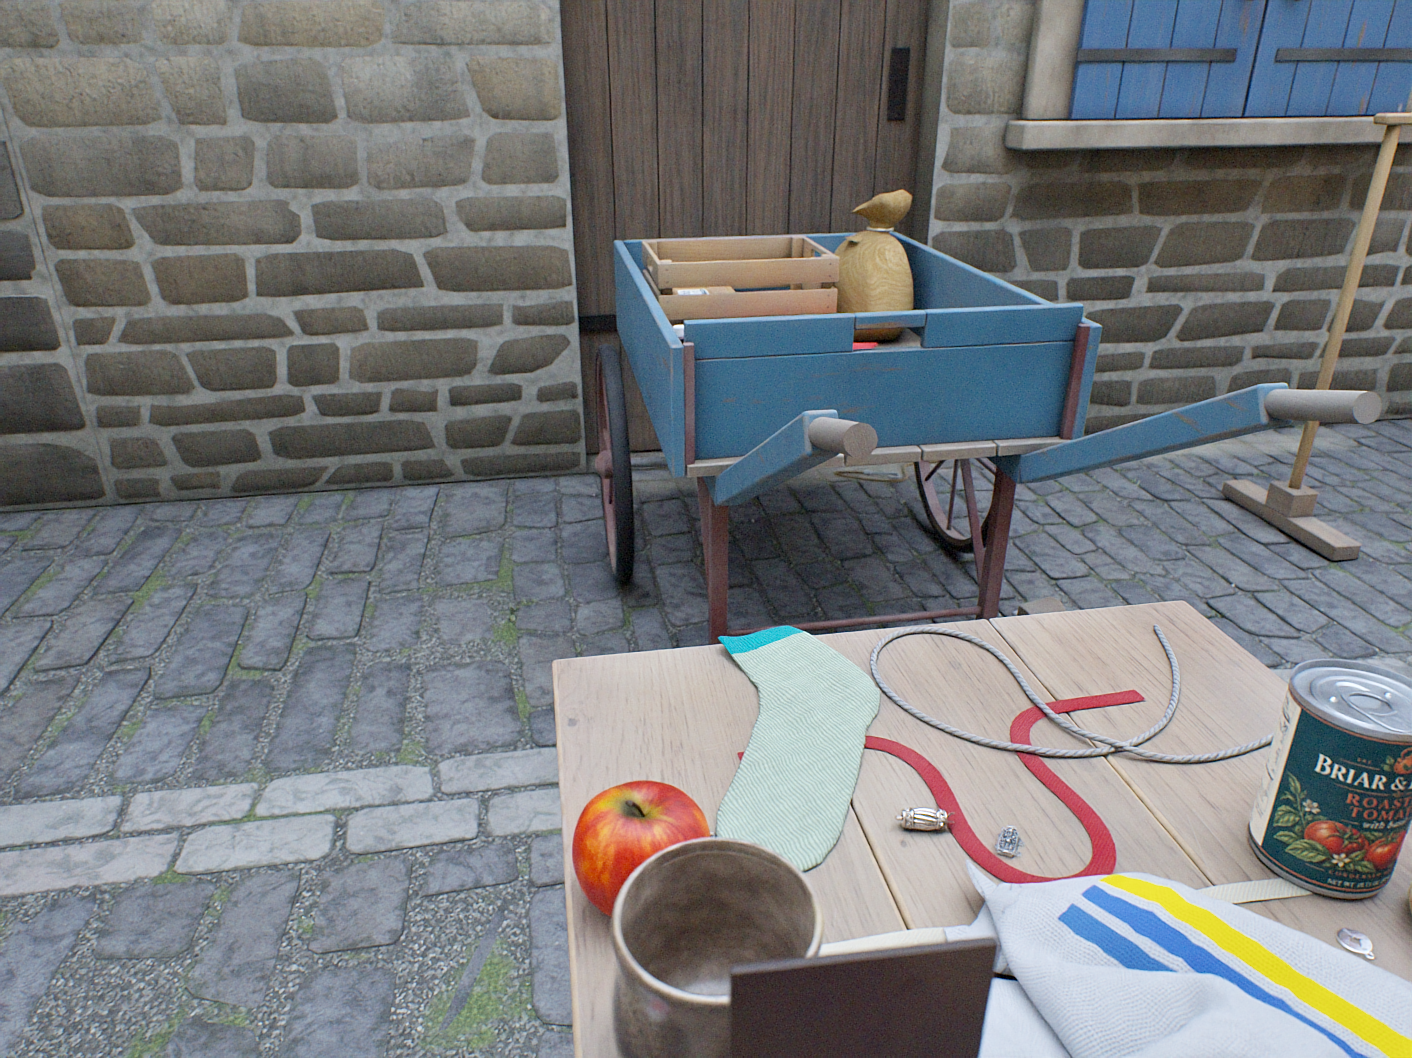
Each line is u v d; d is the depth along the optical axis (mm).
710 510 1724
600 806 475
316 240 2502
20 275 2419
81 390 2557
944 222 2758
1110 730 624
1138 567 2337
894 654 706
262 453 2708
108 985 1286
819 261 2128
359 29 2322
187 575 2331
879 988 262
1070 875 513
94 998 1268
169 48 2276
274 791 1628
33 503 2658
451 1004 1258
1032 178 2748
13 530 2557
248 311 2547
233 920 1381
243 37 2290
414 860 1488
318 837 1526
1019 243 2822
